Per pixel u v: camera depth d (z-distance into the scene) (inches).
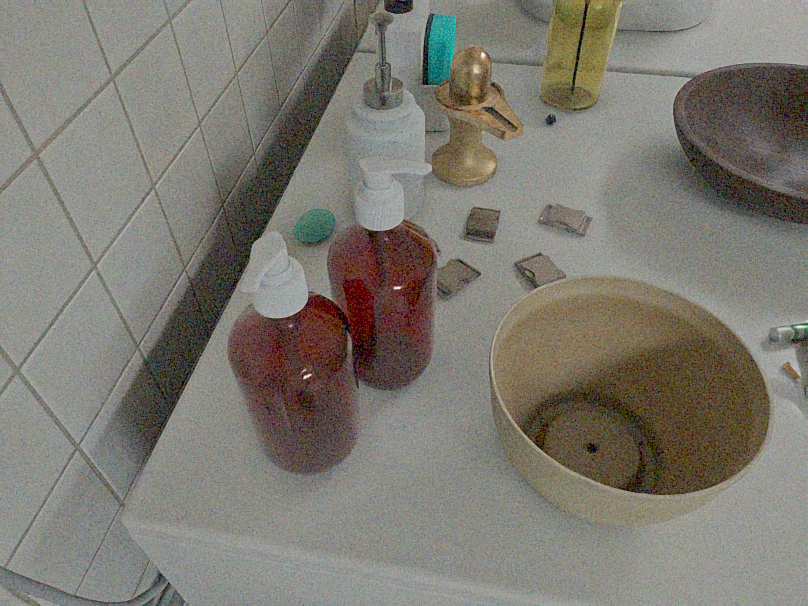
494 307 21.53
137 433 24.82
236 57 29.15
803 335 20.14
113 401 22.89
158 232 24.41
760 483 17.09
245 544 16.25
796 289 21.91
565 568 15.64
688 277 22.38
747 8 37.23
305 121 40.14
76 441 21.11
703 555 15.81
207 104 26.99
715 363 15.97
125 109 21.41
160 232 24.56
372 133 21.52
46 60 17.49
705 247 23.41
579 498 13.41
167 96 23.79
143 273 23.74
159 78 23.10
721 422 15.69
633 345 17.68
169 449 18.02
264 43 32.14
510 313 15.85
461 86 23.51
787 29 35.32
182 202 25.95
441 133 28.78
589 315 17.52
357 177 23.16
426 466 17.55
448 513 16.63
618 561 15.74
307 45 38.60
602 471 16.69
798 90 27.05
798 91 27.06
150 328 24.82
